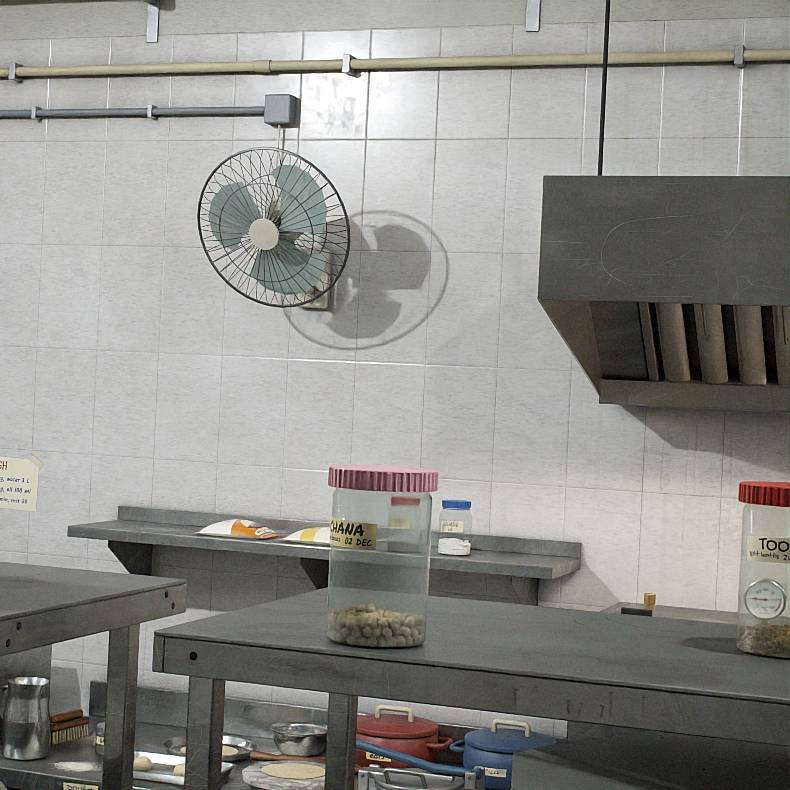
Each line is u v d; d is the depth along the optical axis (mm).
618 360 4095
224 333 4721
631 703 1456
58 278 4910
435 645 1608
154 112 4772
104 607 1847
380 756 4244
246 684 4685
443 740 4349
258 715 4630
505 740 4167
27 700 4233
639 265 3505
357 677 1544
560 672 1488
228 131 4725
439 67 4510
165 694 4730
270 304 4424
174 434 4772
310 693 4618
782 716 1411
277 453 4661
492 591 4441
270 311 4673
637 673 1502
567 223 3559
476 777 3892
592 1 4366
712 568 4242
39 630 1726
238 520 4502
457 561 4179
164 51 4798
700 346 3986
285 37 4668
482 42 4469
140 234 4818
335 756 1967
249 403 4692
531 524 4407
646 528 4301
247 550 4378
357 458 4578
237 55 4718
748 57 4187
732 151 4237
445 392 4493
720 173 4247
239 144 4712
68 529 4564
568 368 4377
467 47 4483
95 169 4871
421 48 4528
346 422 4591
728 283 3441
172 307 4779
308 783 3966
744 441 4218
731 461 4228
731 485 4228
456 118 4492
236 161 4715
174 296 4777
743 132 4228
